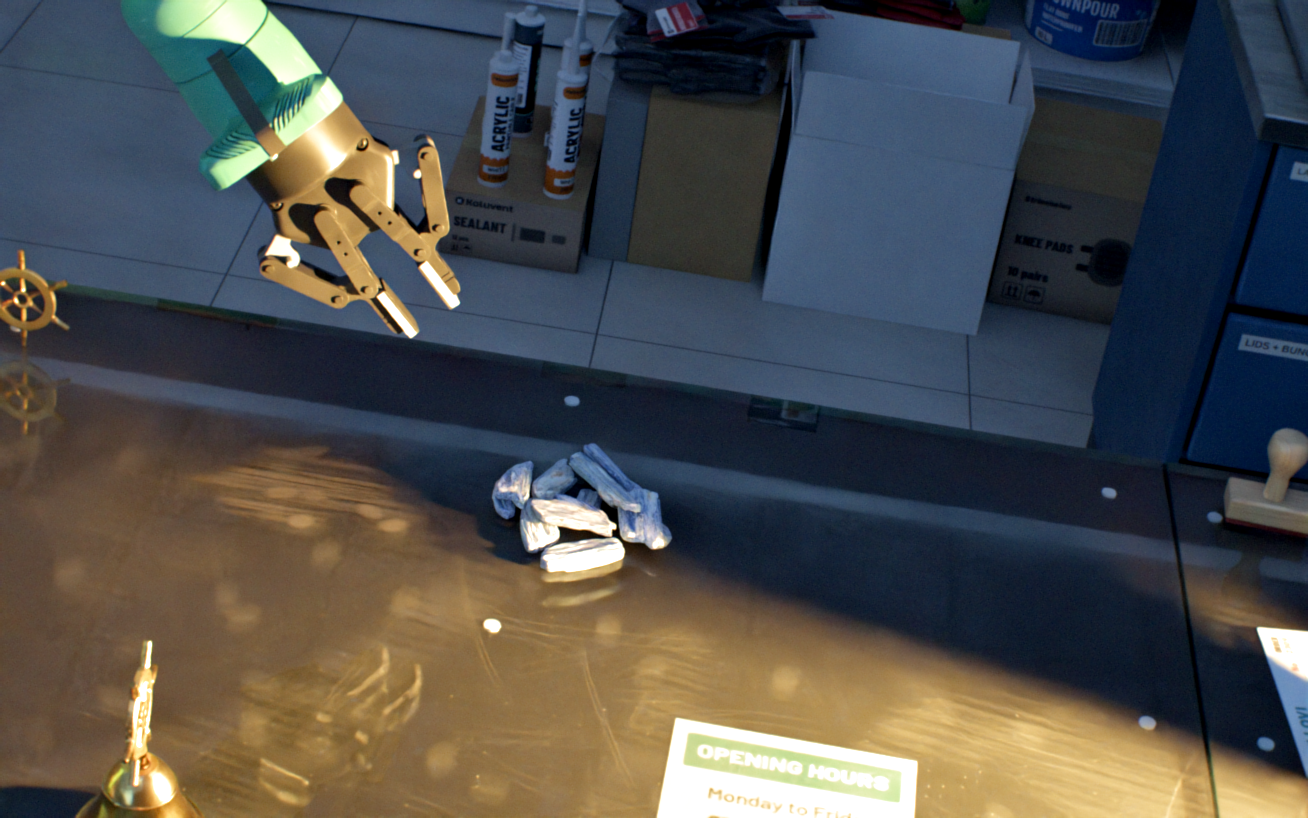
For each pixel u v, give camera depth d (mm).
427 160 1404
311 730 1355
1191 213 3041
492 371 1701
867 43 3869
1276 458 1612
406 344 1709
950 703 1453
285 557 1487
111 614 1416
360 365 1684
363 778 1327
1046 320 3940
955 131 3668
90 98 4155
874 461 1669
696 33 3654
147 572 1455
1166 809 1394
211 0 1313
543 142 3976
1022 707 1459
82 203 3841
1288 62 2810
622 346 3690
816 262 3819
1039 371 3797
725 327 3781
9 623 1396
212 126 1354
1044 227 3875
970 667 1486
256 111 1311
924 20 3936
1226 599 1584
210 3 1313
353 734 1357
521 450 1622
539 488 1553
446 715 1382
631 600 1498
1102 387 3490
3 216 3773
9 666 1363
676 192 3833
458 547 1520
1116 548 1618
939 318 3854
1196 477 1707
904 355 3782
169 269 3704
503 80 3714
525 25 3866
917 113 3656
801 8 3756
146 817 1215
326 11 4588
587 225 3970
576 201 3817
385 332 3633
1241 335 2843
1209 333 2866
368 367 1683
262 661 1400
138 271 3686
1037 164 3889
